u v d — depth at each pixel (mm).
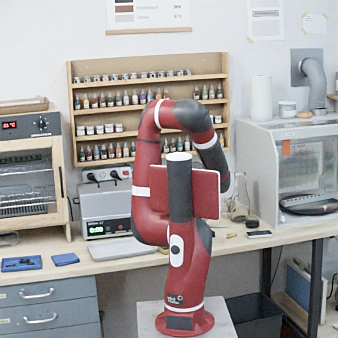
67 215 2523
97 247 2503
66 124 2785
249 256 3240
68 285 2300
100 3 2700
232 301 3004
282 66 3040
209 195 1831
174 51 2856
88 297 2337
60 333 2337
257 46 2975
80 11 2681
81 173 2846
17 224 2467
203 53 2894
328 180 3125
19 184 2689
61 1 2645
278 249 3286
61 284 2290
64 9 2658
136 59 2804
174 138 2950
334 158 3105
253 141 2791
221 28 2898
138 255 2401
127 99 2794
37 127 2401
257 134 2736
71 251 2473
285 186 3028
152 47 2820
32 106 2422
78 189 2607
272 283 3328
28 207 2665
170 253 1887
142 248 2476
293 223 2671
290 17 2991
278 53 3017
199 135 1975
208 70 2921
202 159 2090
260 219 2785
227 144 2974
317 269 2626
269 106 2851
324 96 2976
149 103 2006
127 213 2597
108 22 2727
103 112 2817
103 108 2739
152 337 1888
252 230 2643
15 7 2590
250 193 2894
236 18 2908
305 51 3053
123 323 3111
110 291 3046
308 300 2889
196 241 1898
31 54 2662
